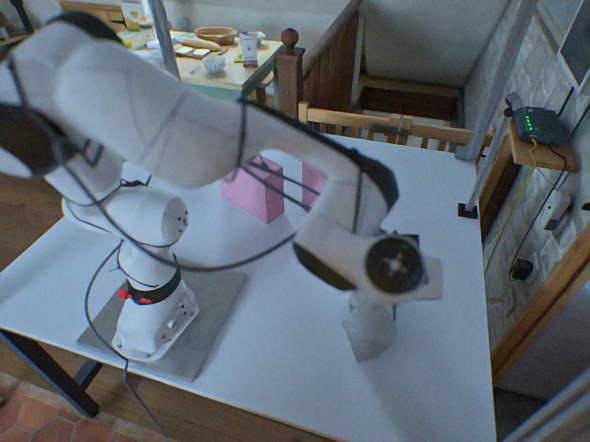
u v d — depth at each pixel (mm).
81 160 545
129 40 2560
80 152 412
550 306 1163
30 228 2355
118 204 684
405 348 891
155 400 1579
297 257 499
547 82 1480
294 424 775
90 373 1446
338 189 490
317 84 2138
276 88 2819
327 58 2244
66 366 1692
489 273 1695
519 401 1562
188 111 384
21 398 1590
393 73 3836
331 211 482
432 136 1605
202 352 872
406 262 422
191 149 387
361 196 479
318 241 473
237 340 911
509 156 1550
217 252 1122
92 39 433
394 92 3804
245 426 1501
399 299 431
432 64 3494
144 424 1511
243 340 910
